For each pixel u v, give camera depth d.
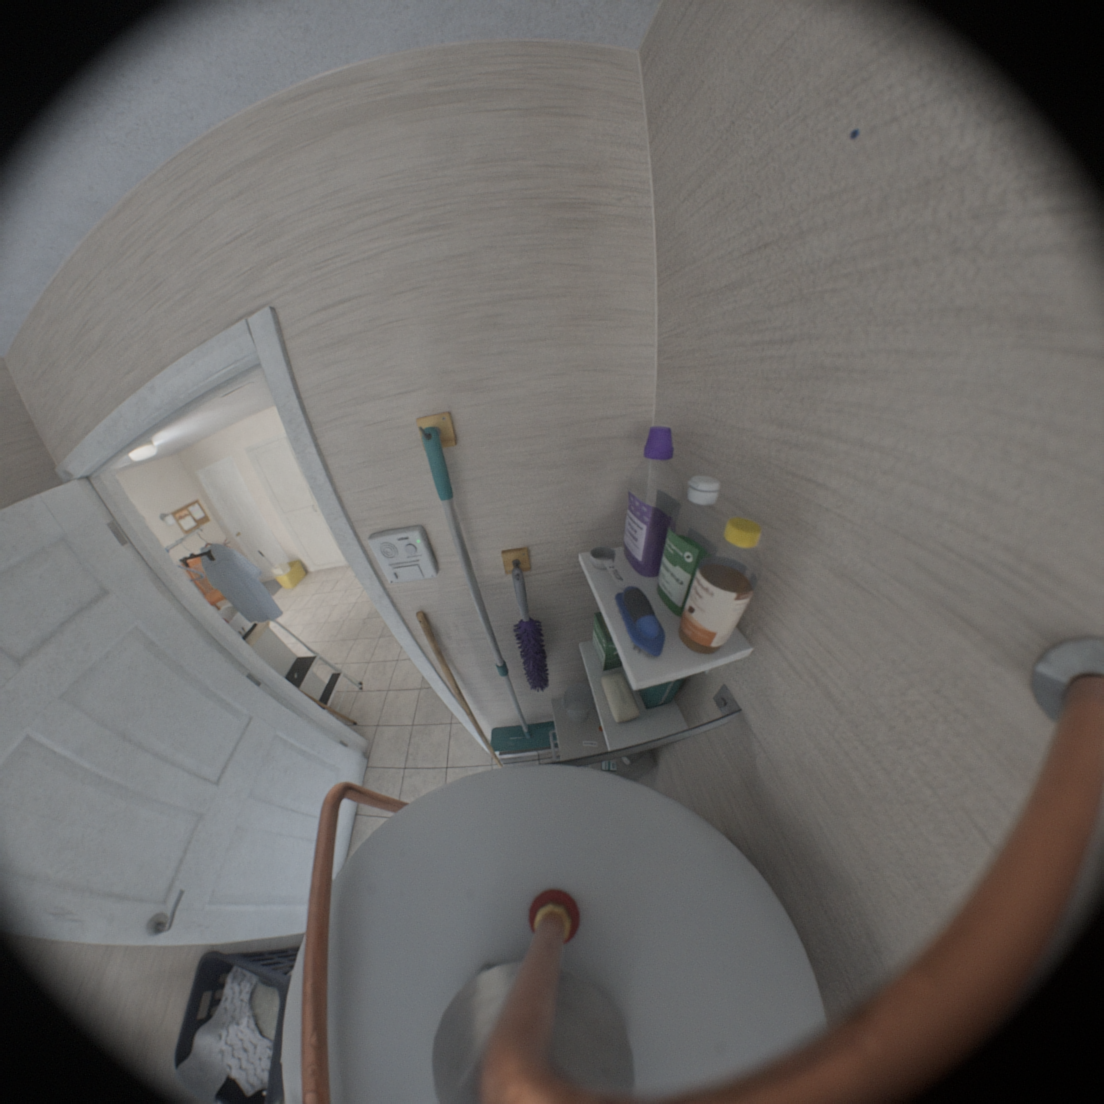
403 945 0.109
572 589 0.661
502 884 0.160
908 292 0.065
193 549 2.396
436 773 1.299
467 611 0.661
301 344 0.298
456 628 0.693
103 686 0.264
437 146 0.174
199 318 0.220
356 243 0.236
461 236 0.259
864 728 0.133
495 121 0.161
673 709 0.485
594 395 0.417
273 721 0.813
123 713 0.294
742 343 0.217
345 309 0.287
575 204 0.244
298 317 0.275
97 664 0.264
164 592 0.516
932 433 0.082
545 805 0.224
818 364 0.147
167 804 0.309
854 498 0.146
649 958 0.097
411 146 0.168
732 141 0.103
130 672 0.346
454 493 0.486
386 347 0.332
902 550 0.113
